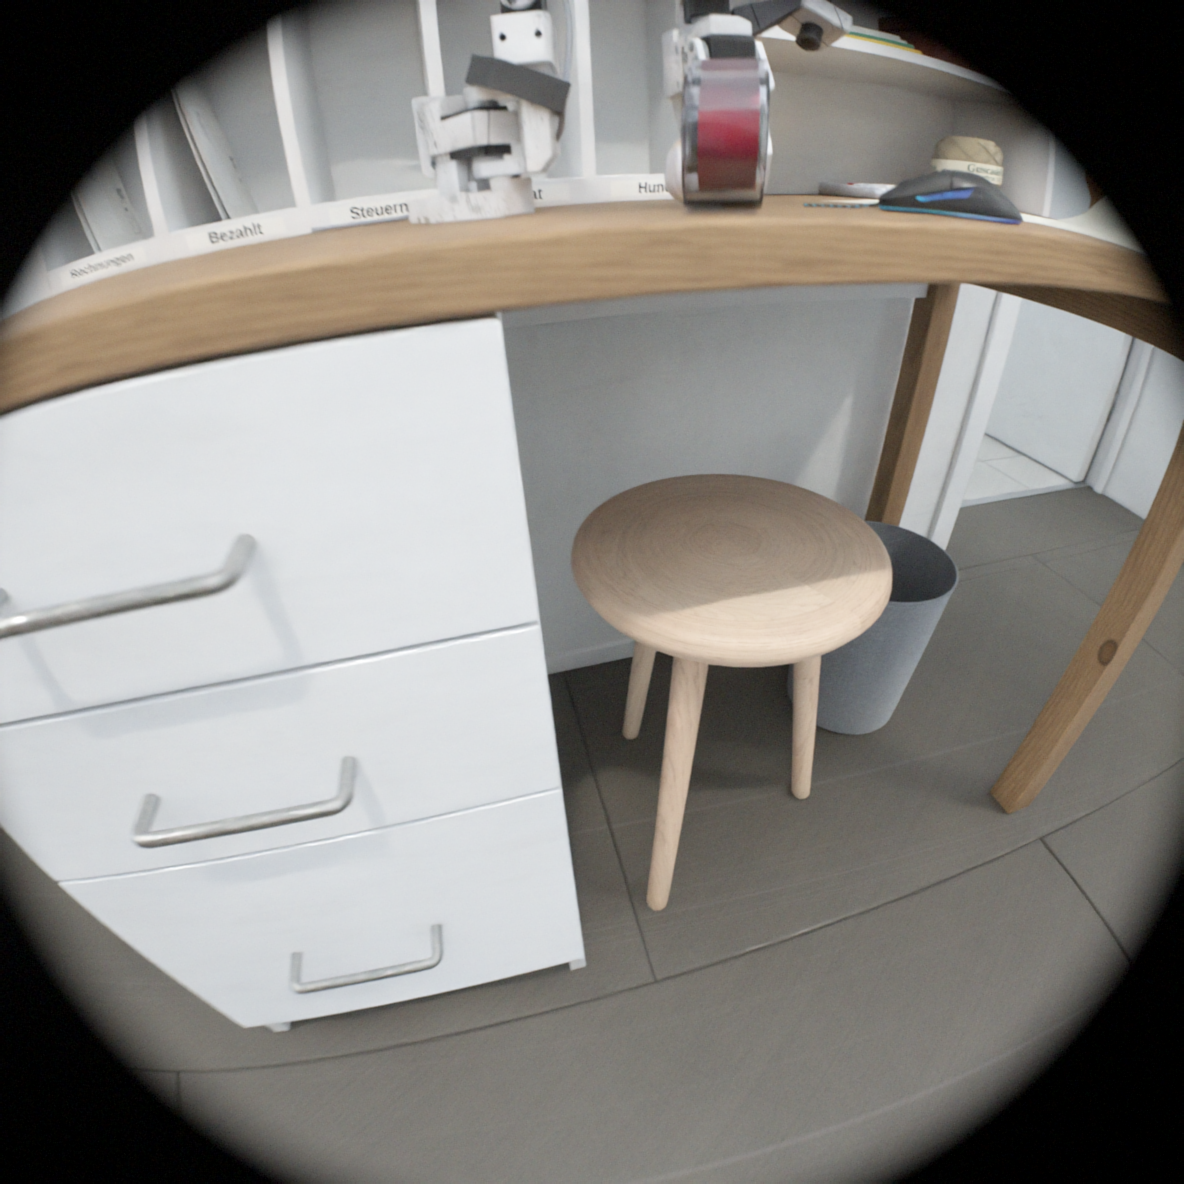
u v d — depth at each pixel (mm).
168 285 186
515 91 297
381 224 440
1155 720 888
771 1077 563
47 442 201
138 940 411
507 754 376
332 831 380
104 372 193
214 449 223
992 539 1375
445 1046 606
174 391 206
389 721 333
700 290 233
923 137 661
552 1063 589
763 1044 591
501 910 499
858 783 857
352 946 481
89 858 343
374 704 323
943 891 710
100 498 220
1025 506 1502
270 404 219
